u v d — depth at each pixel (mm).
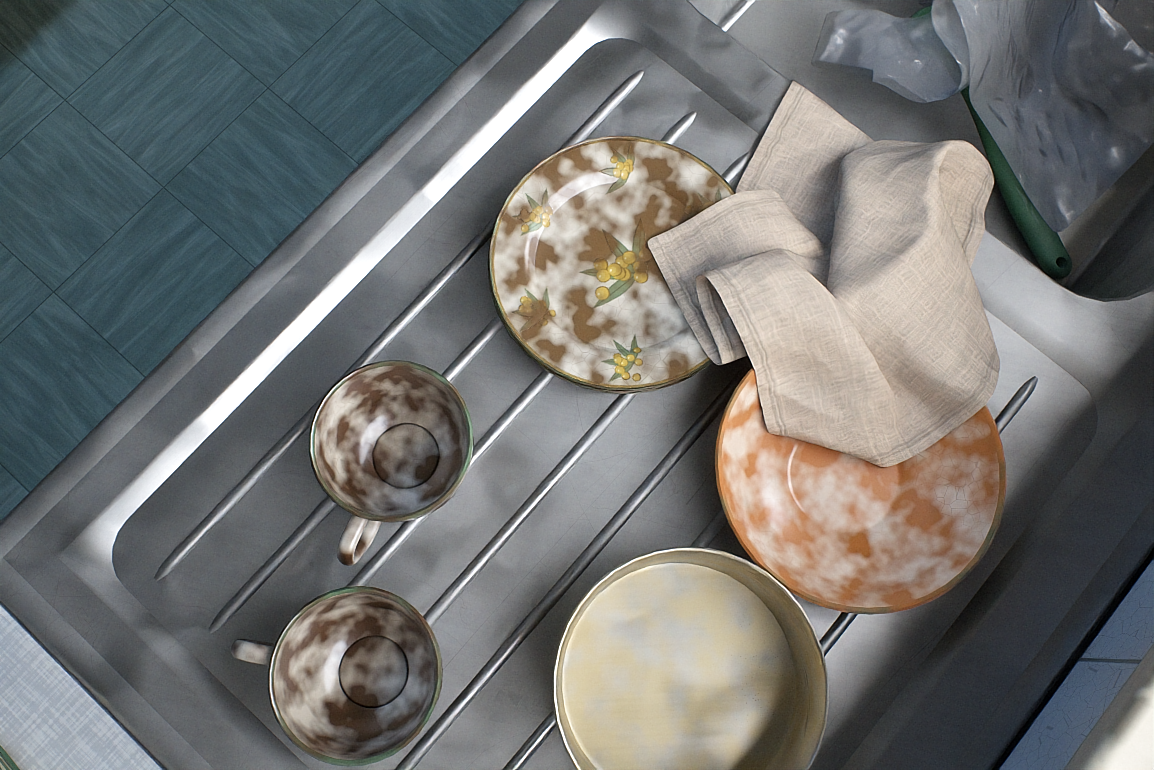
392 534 609
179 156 1638
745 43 874
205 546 607
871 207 613
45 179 1628
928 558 579
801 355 586
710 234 621
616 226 631
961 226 646
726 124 673
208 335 630
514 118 673
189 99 1662
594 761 573
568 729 551
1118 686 521
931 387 589
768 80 674
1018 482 617
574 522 611
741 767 572
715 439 623
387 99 1663
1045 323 634
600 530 610
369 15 1699
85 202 1618
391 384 593
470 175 664
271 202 1619
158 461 613
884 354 595
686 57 678
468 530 609
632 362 601
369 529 582
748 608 593
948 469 596
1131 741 399
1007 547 608
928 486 599
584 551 605
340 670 578
